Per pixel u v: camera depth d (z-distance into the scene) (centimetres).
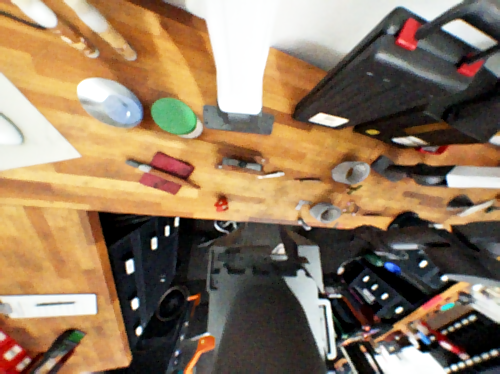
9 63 21.0
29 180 28.5
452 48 12.9
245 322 5.5
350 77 15.4
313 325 7.0
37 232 33.9
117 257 52.0
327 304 8.6
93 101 23.4
